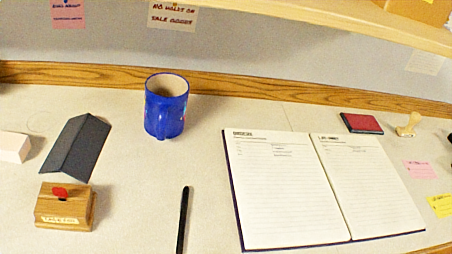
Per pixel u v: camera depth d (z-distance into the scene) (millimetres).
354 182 579
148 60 666
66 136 521
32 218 402
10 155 452
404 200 566
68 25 577
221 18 623
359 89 777
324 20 362
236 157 570
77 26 582
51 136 530
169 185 510
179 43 649
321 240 466
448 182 658
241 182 528
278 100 758
